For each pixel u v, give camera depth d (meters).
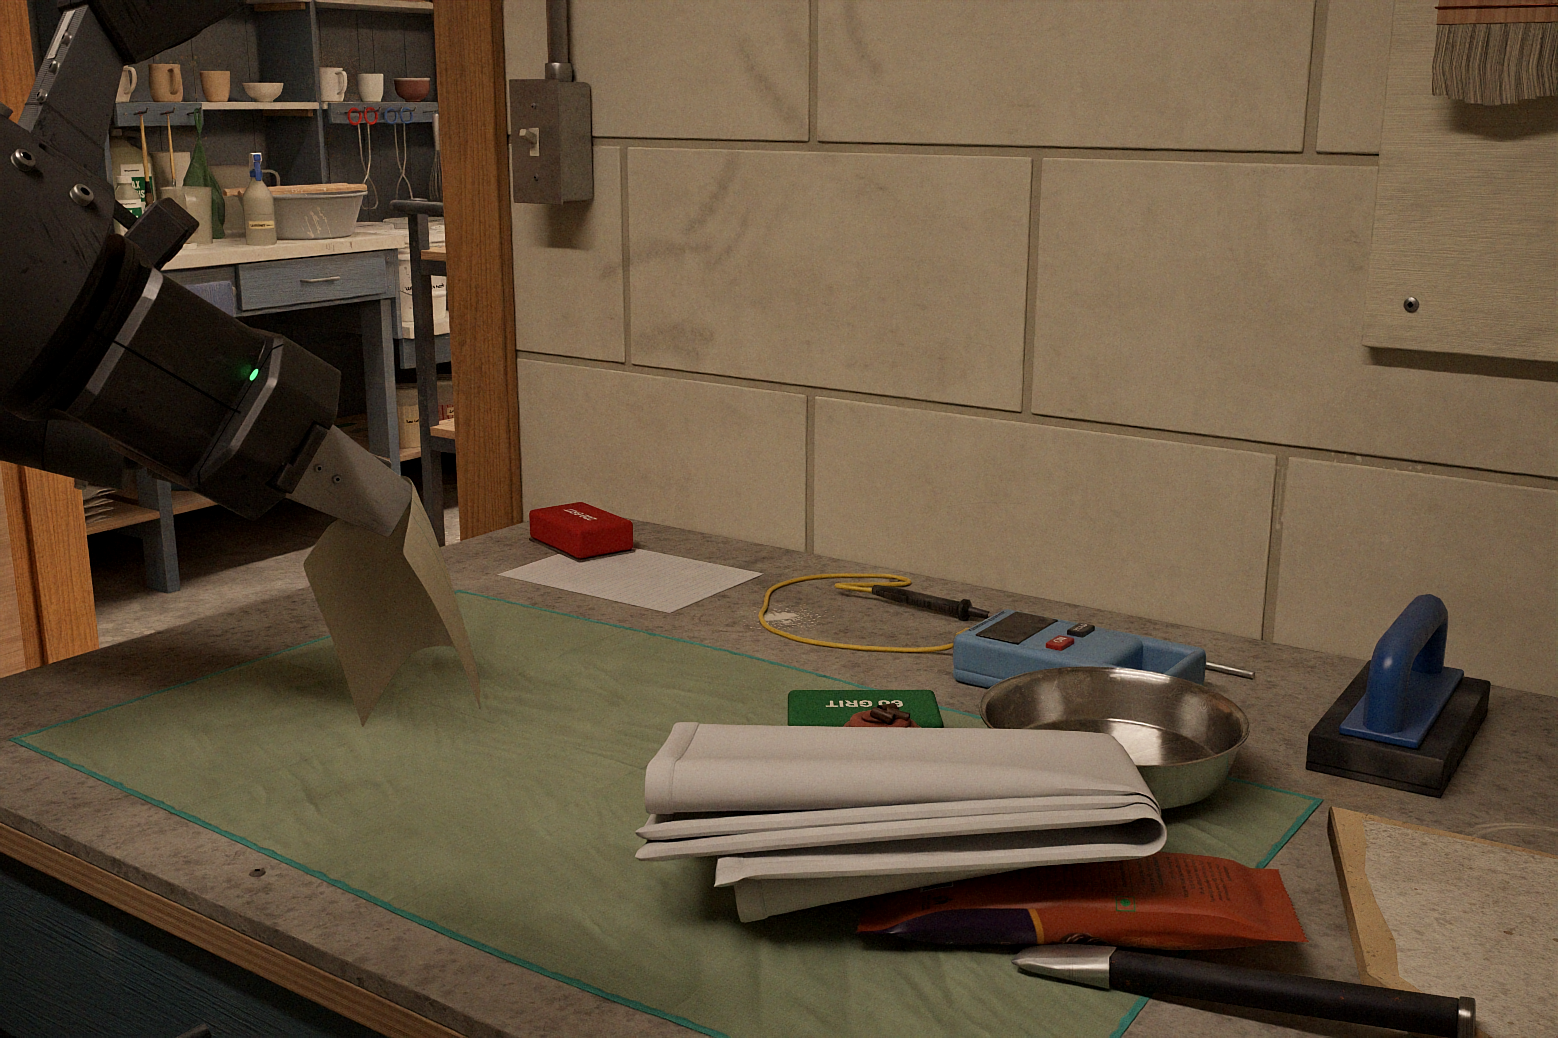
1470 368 1.042
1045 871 0.747
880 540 1.336
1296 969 0.721
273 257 4.168
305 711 1.016
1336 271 1.078
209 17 0.491
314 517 4.867
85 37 0.478
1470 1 0.958
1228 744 0.908
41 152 0.467
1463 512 1.064
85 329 0.478
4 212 0.447
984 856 0.702
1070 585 1.243
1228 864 0.761
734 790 0.738
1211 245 1.123
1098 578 1.228
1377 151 1.047
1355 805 0.889
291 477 0.488
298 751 0.954
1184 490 1.173
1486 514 1.055
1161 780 0.841
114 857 0.826
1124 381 1.182
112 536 4.643
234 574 4.285
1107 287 1.174
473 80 1.462
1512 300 1.004
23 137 0.465
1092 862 0.755
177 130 4.630
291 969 0.754
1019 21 1.170
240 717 1.006
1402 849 0.801
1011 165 1.198
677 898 0.781
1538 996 0.670
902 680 1.077
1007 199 1.205
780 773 0.739
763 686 1.062
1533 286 0.996
